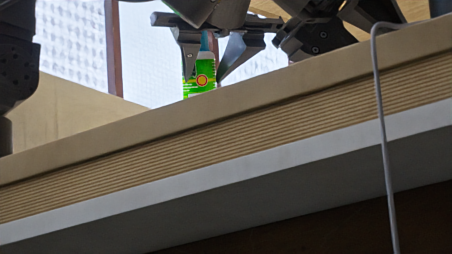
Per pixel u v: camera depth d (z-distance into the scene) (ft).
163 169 3.143
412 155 2.880
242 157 2.995
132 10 8.088
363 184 3.087
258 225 3.410
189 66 5.080
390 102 2.790
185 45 4.951
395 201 3.171
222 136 3.053
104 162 3.267
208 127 3.085
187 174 3.085
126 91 7.833
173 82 8.253
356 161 2.894
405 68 2.786
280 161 2.926
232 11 4.920
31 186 3.409
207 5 3.484
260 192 3.091
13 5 4.162
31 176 3.403
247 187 3.039
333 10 3.542
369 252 3.185
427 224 3.104
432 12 3.218
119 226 3.313
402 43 2.788
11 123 4.045
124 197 3.192
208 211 3.230
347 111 2.853
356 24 3.422
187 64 5.065
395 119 2.766
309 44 3.636
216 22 4.950
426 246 3.093
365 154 2.846
